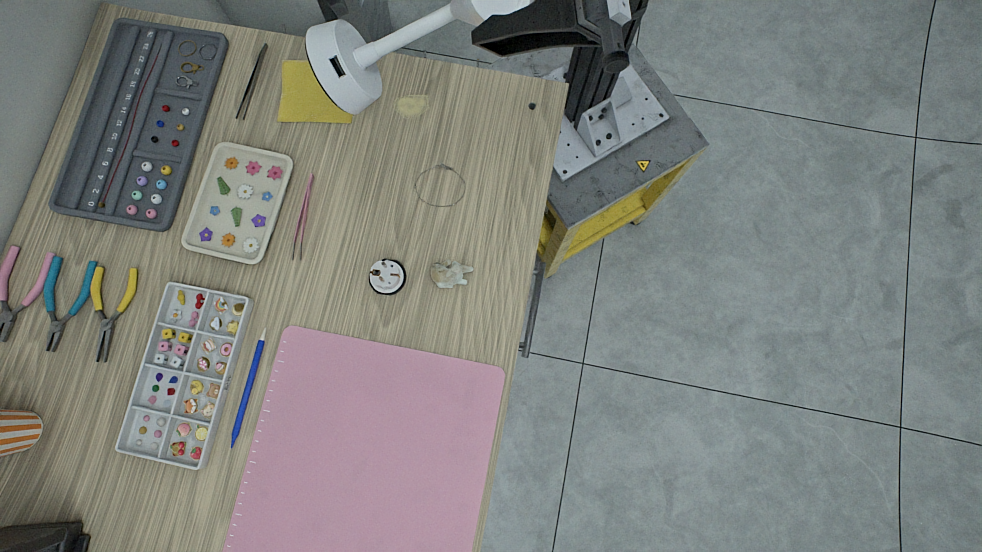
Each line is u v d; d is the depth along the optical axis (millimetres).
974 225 1538
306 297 750
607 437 1438
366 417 715
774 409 1445
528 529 1395
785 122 1611
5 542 620
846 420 1436
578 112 1041
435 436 709
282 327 742
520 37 355
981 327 1481
